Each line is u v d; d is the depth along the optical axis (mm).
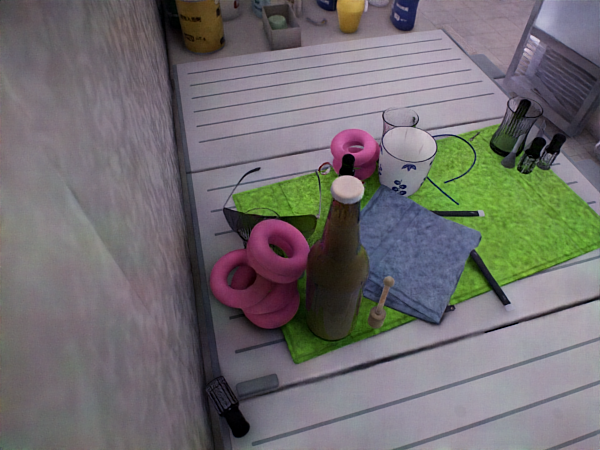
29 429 123
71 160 209
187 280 548
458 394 485
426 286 548
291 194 678
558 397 482
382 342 526
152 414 257
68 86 227
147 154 441
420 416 470
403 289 552
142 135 434
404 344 524
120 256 262
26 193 154
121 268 259
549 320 544
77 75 248
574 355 514
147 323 294
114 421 193
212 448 453
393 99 851
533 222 644
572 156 1580
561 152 753
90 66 282
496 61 2008
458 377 498
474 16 2308
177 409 328
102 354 196
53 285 161
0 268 127
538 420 467
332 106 835
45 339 146
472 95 863
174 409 318
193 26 932
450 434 458
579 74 1582
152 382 273
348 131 683
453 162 727
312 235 626
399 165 598
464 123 808
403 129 641
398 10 1036
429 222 614
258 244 438
